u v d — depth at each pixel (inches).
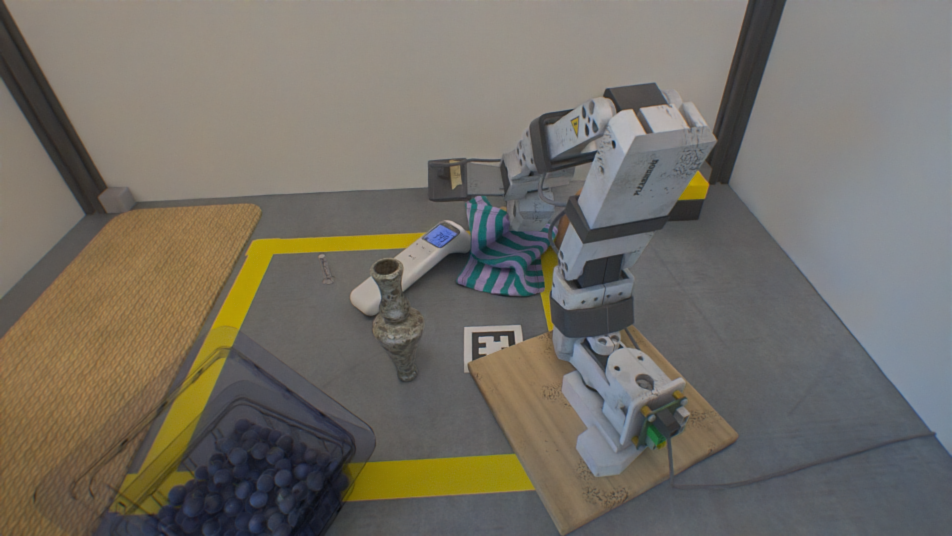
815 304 20.02
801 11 20.57
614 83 24.66
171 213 26.14
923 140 15.25
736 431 15.69
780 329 19.01
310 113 24.83
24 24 21.46
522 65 23.88
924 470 14.47
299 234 24.64
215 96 24.02
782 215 22.72
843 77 18.46
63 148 24.02
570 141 11.77
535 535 13.42
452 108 25.06
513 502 14.14
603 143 10.16
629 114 9.62
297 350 18.76
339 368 18.05
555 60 23.80
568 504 13.64
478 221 22.07
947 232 14.61
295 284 21.71
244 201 27.20
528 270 21.99
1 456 15.30
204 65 23.07
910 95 15.61
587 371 14.80
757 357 17.98
